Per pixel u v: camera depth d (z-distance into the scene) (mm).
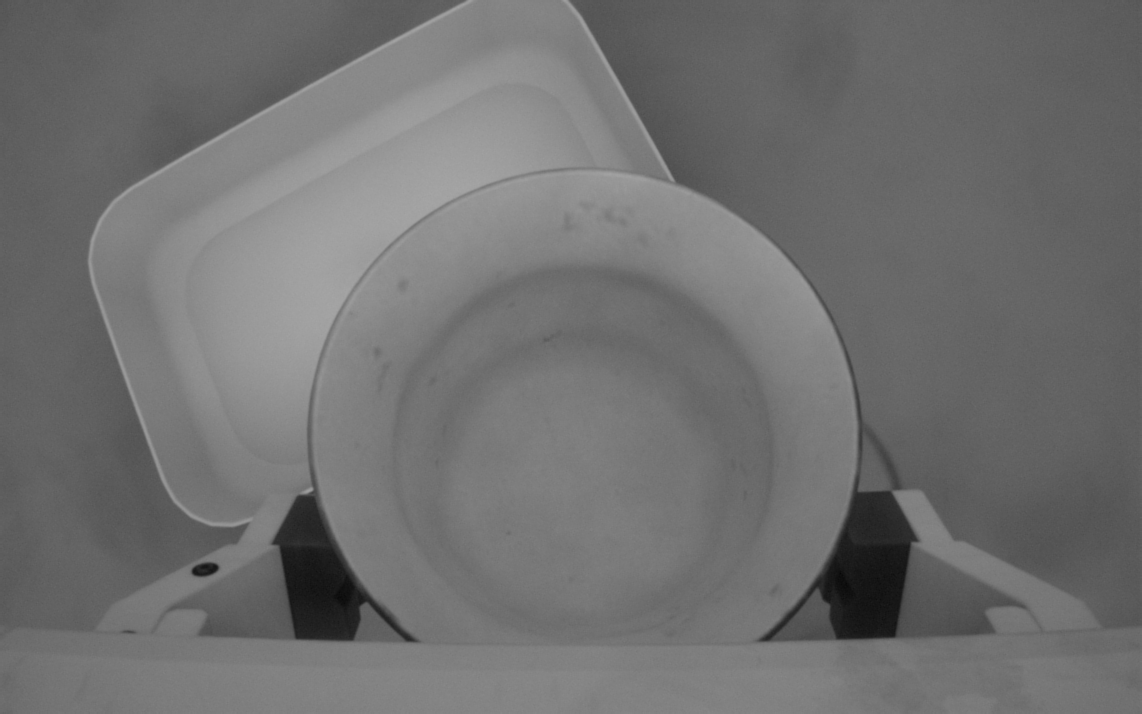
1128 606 225
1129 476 230
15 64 300
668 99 264
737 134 260
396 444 159
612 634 157
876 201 251
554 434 185
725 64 264
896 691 87
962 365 241
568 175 148
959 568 120
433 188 265
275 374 263
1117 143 245
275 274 268
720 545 167
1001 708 84
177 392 259
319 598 133
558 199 150
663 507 180
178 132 285
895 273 248
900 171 252
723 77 263
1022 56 252
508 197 148
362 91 259
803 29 262
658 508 180
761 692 88
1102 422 234
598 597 174
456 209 146
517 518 180
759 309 149
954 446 238
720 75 263
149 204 260
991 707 85
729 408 172
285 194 272
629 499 181
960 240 246
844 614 133
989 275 244
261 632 129
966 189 248
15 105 297
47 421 276
